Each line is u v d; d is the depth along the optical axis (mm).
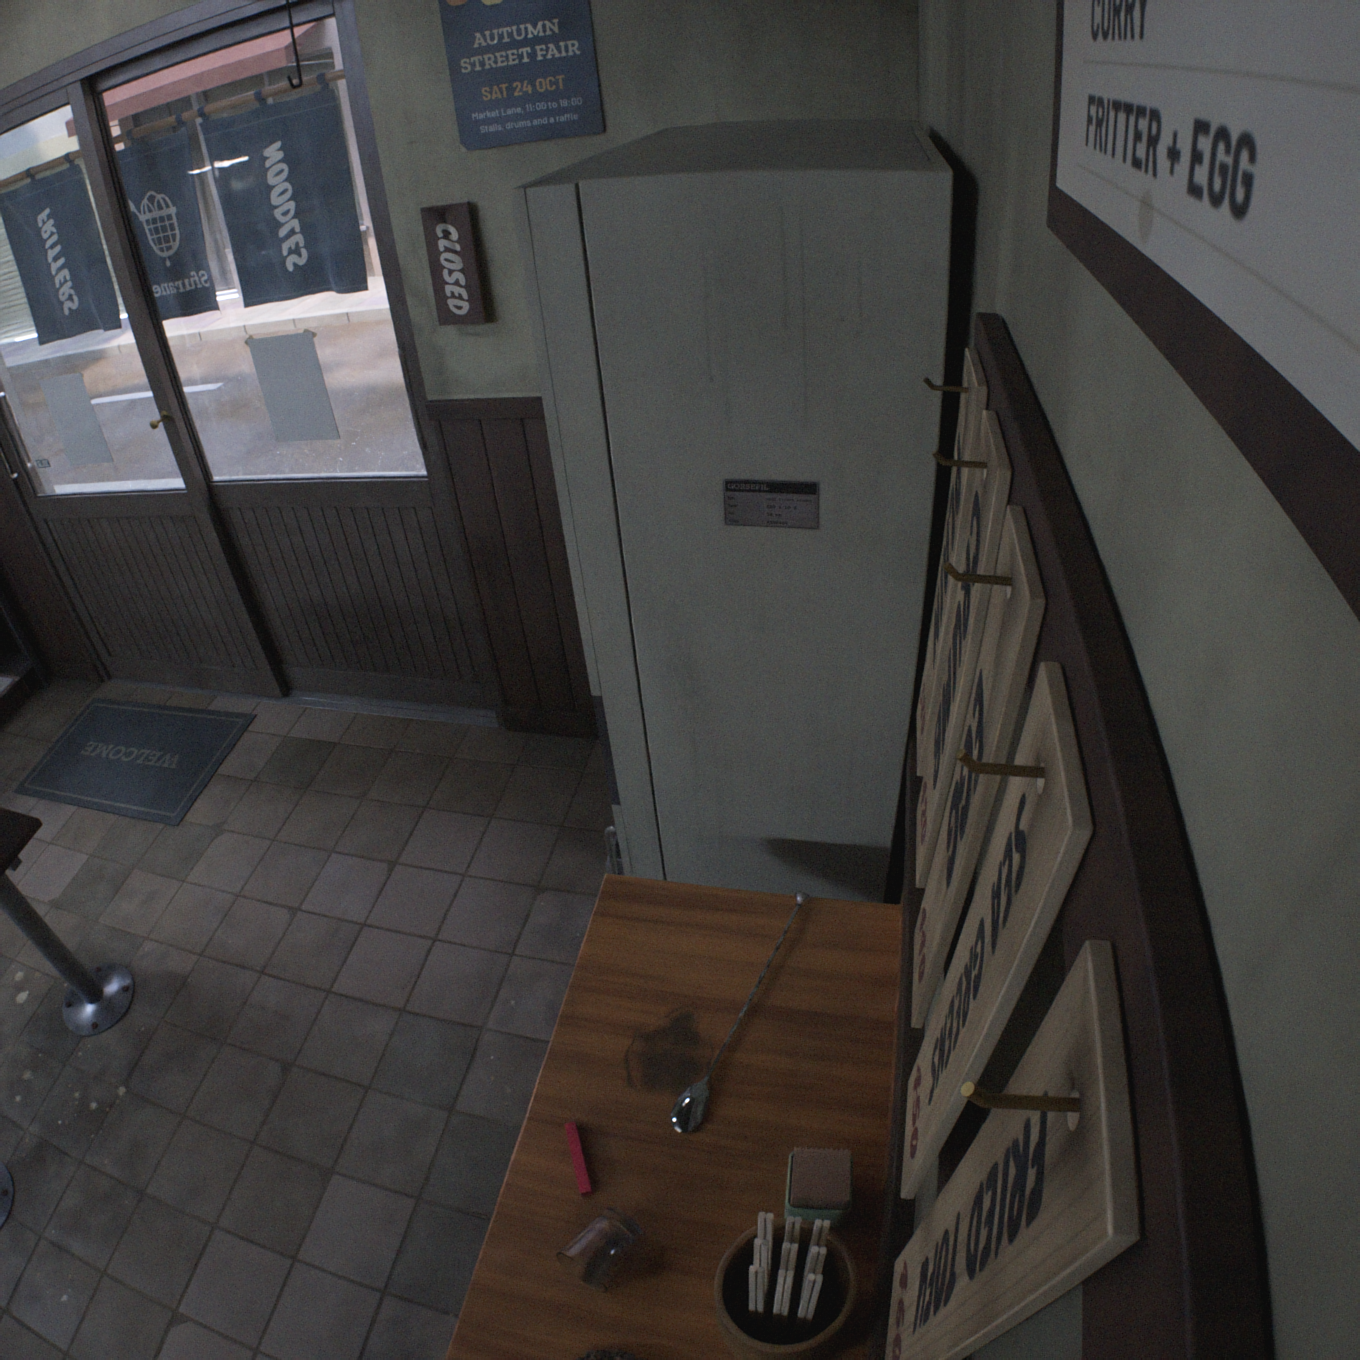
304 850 2205
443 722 2588
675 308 704
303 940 1967
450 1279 1327
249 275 2014
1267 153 113
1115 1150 141
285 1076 1673
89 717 2730
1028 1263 169
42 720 2745
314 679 2704
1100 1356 130
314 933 1984
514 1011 1796
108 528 2452
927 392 703
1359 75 81
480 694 2575
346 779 2416
